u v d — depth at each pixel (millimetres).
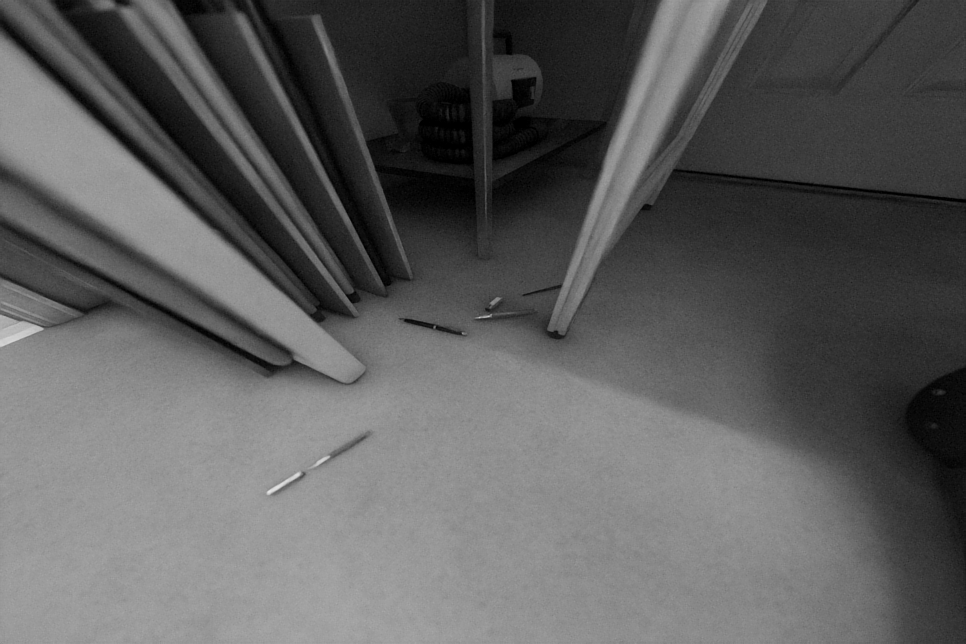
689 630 245
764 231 749
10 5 186
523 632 246
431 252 701
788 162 897
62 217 159
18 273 481
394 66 821
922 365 438
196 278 206
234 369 454
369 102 814
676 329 501
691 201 896
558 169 1143
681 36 168
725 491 320
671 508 309
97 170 147
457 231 777
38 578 277
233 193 337
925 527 294
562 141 725
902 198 857
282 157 355
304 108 329
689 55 169
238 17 238
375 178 420
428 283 609
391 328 514
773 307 537
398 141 691
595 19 824
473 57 364
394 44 791
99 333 517
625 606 256
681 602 258
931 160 775
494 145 585
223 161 290
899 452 347
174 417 396
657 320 517
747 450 352
